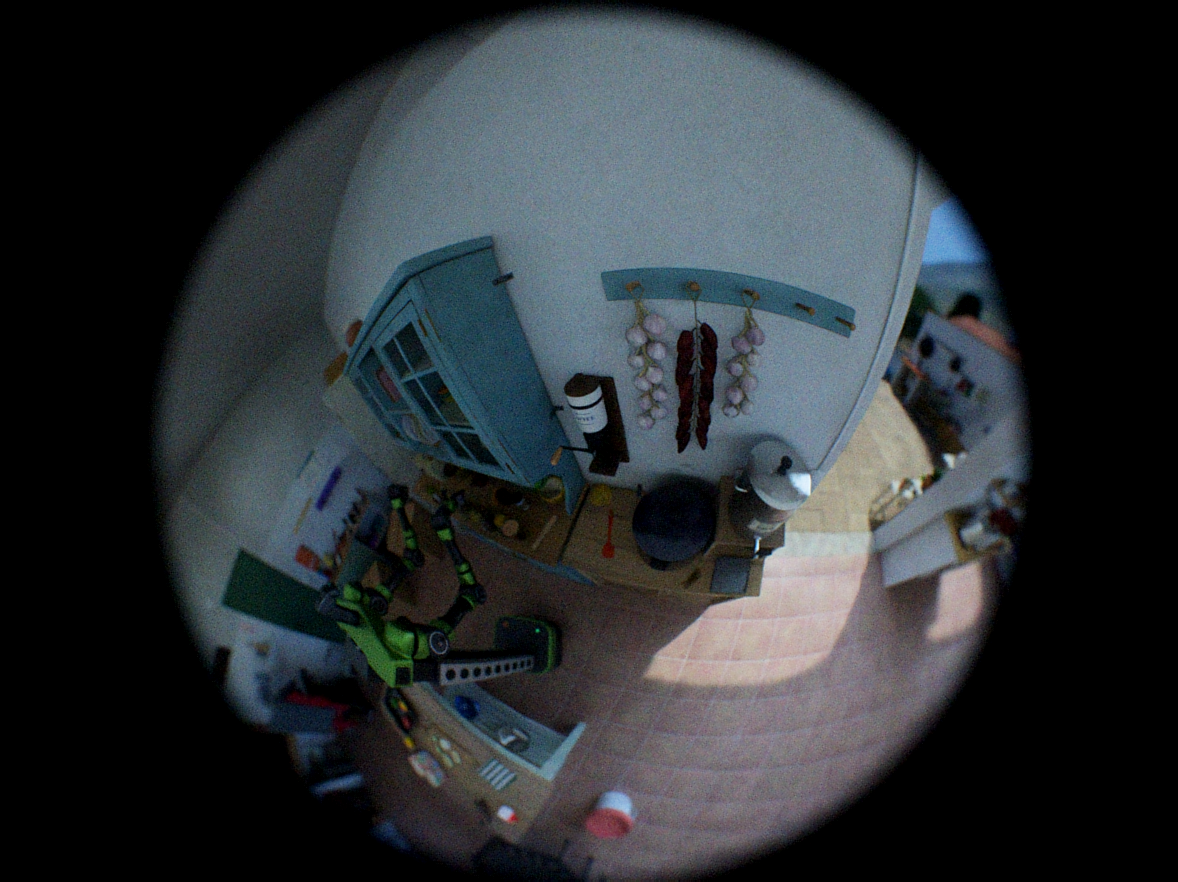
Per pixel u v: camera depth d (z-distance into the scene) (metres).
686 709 0.683
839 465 1.453
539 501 1.209
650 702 0.812
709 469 0.841
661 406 0.674
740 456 0.724
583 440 0.984
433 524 0.748
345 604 0.304
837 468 1.449
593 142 0.140
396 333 0.408
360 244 0.327
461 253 0.332
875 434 1.337
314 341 0.867
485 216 0.334
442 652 0.377
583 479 1.195
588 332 0.596
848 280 0.140
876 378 0.223
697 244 0.302
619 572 0.878
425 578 1.850
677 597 1.309
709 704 0.652
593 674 1.084
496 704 0.764
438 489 1.457
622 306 0.502
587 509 1.120
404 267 0.225
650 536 0.734
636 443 0.883
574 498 1.123
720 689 0.718
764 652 0.788
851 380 0.295
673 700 0.777
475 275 0.414
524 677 1.098
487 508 1.251
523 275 0.493
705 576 0.760
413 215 0.287
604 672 1.085
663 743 0.488
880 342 0.158
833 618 0.623
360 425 1.036
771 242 0.208
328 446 1.328
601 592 1.571
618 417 0.785
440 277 0.327
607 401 0.748
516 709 0.850
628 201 0.266
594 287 0.481
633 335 0.498
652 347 0.509
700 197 0.202
